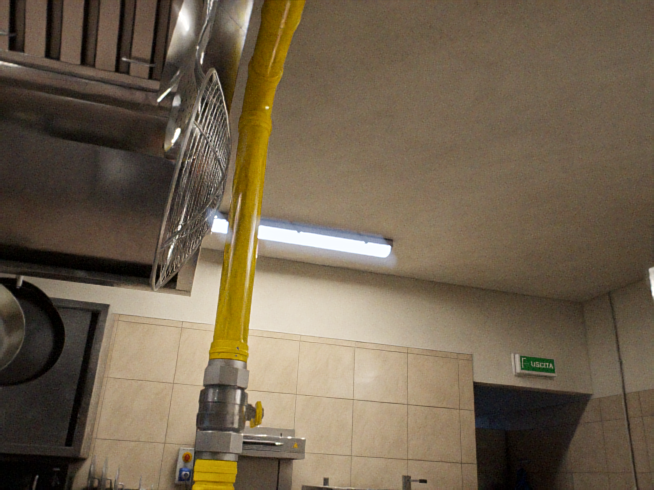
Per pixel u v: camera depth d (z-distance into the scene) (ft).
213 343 3.843
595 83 7.446
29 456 11.155
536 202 10.586
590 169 9.416
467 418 13.847
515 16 6.466
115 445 11.620
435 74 7.446
